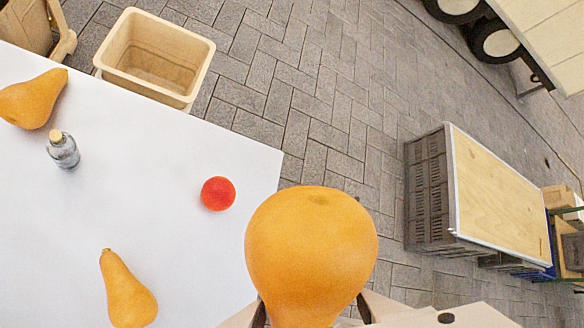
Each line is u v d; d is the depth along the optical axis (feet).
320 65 4.883
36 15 2.167
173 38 2.423
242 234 1.664
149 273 1.350
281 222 0.421
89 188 1.302
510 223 4.793
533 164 9.484
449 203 4.029
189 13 3.830
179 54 2.596
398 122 5.546
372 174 4.784
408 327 0.306
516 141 9.018
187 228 1.514
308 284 0.398
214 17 4.032
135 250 1.345
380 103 5.420
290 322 0.464
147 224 1.411
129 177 1.423
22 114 1.067
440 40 7.842
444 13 7.806
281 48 4.528
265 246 0.415
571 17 6.798
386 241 4.550
